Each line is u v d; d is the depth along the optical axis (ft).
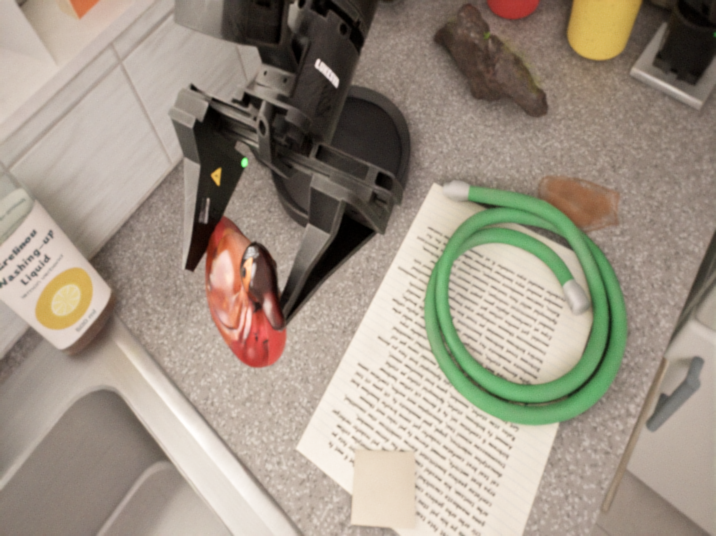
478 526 1.402
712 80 1.942
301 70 0.959
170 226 2.040
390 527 1.434
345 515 1.465
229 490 1.535
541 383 1.516
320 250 0.932
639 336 1.577
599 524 4.022
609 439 1.457
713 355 2.700
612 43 2.044
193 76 2.084
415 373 1.622
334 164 0.994
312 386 1.654
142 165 2.051
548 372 1.564
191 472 1.575
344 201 0.876
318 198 0.896
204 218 1.109
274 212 1.998
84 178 1.864
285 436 1.593
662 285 1.640
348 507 1.473
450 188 1.856
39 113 1.644
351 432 1.567
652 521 3.980
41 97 1.648
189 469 1.580
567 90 2.067
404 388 1.605
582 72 2.099
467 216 1.860
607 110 1.992
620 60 2.100
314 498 1.498
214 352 1.759
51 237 1.551
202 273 1.915
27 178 1.695
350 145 2.027
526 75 1.905
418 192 1.943
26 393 1.782
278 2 0.817
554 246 1.755
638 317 1.604
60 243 1.587
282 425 1.610
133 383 1.741
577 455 1.450
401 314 1.722
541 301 1.672
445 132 2.058
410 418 1.561
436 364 1.626
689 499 3.679
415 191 1.947
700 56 1.875
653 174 1.832
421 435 1.533
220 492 1.536
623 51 2.120
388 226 1.892
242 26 0.755
